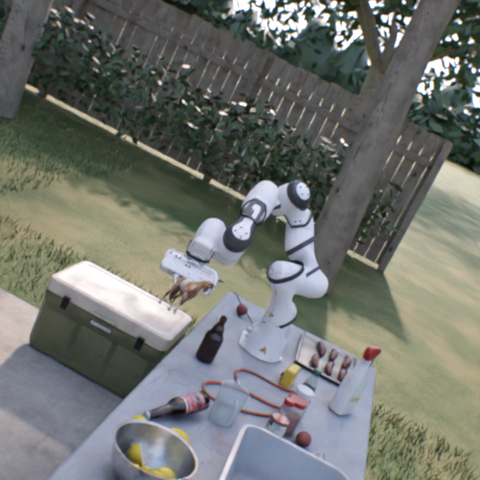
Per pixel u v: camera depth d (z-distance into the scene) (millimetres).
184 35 9103
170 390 2313
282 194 2863
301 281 2786
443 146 8624
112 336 3548
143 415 2085
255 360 2826
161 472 1757
